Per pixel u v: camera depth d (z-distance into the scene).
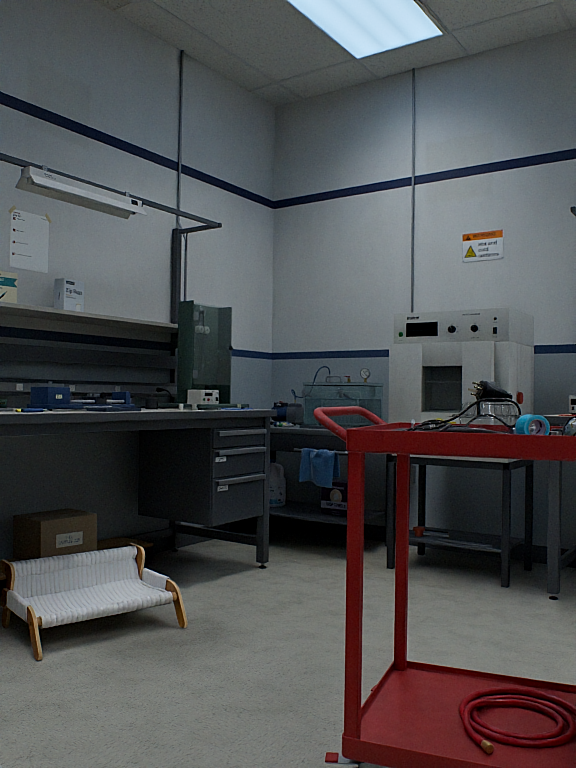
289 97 4.883
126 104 3.862
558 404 3.886
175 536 4.102
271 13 3.789
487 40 4.035
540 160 3.965
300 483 4.858
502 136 4.093
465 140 4.223
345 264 4.687
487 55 4.151
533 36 3.973
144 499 3.658
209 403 3.517
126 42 3.857
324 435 4.025
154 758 1.754
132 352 3.913
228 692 2.164
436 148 4.330
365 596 3.241
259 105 4.890
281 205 4.997
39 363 3.405
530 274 3.988
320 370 4.783
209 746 1.822
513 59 4.061
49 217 3.448
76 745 1.810
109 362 3.679
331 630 2.761
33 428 2.566
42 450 3.420
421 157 4.386
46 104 3.424
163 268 4.113
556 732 1.477
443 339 3.609
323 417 1.523
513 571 3.731
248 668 2.360
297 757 1.772
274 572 3.665
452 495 4.229
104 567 2.936
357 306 4.629
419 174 4.393
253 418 3.680
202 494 3.430
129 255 3.891
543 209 3.951
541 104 3.965
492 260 4.116
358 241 4.634
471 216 4.194
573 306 3.850
